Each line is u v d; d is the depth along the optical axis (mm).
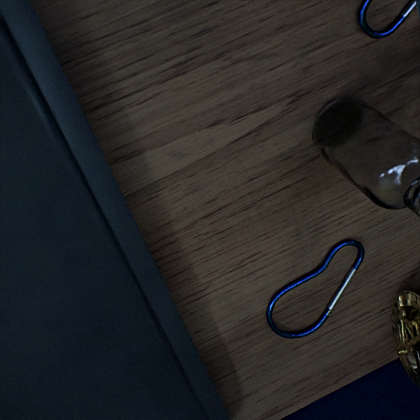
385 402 500
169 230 379
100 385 418
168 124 343
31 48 277
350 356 500
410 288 482
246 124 359
